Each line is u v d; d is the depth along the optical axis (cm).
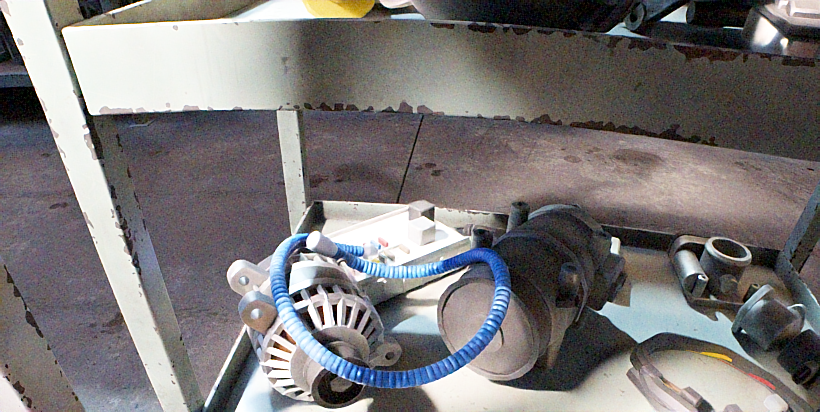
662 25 43.1
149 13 32.0
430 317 64.9
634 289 70.2
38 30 25.2
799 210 130.7
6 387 27.8
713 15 43.2
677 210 125.6
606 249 55.8
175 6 34.8
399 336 62.5
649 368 54.6
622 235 77.0
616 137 160.1
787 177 146.6
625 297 68.8
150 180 134.4
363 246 62.6
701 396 52.4
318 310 47.3
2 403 29.1
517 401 55.7
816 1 30.8
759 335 59.2
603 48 23.3
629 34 38.6
